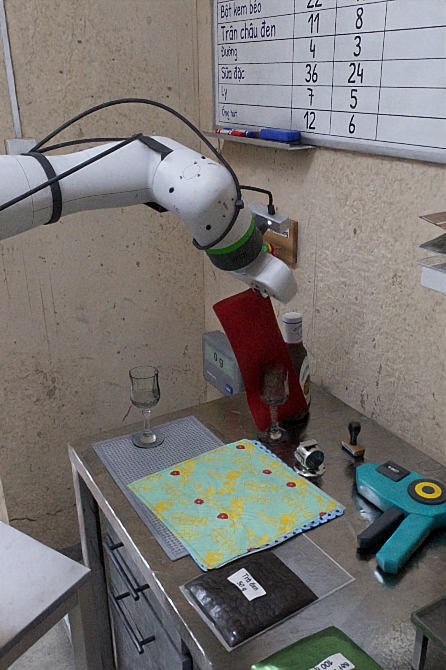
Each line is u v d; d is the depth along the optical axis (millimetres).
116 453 1296
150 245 1906
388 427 1401
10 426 1877
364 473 1161
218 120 1737
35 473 1973
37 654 1857
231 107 1666
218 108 1724
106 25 1633
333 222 1419
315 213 1469
